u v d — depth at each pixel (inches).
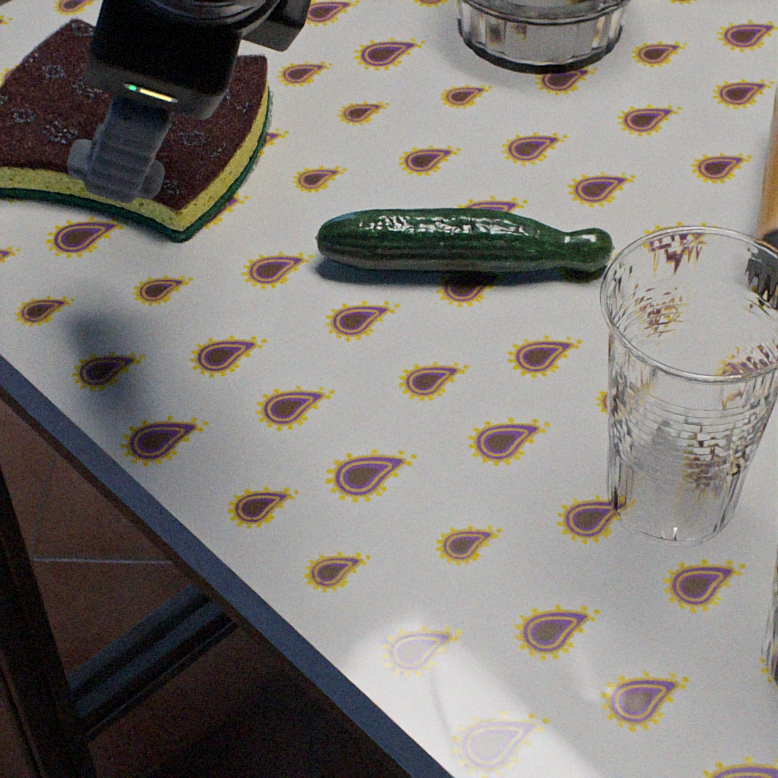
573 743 23.77
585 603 25.34
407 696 24.31
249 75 32.39
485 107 33.15
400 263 29.51
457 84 33.64
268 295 29.77
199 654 53.70
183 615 53.52
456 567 25.81
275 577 25.74
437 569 25.79
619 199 31.31
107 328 29.29
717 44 34.39
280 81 33.78
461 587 25.57
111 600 63.91
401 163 32.07
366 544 26.13
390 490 26.83
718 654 24.71
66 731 50.48
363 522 26.41
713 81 33.59
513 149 32.30
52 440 30.83
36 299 29.78
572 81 33.65
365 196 31.47
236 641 62.62
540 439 27.48
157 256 30.47
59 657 47.87
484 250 29.26
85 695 51.62
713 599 25.36
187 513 26.58
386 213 29.44
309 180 31.79
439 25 34.94
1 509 42.09
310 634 25.04
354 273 30.11
